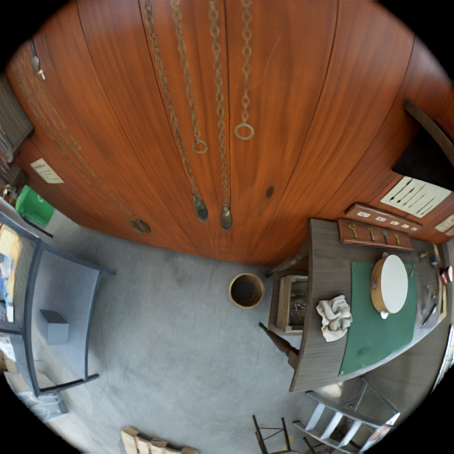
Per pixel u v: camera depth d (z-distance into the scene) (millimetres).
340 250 371
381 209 309
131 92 180
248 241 733
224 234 705
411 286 257
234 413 592
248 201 439
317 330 281
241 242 763
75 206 807
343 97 132
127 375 740
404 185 198
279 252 813
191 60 136
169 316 1038
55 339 507
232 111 212
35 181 542
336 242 384
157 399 645
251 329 976
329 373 211
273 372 783
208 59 134
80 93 151
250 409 607
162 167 366
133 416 466
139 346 901
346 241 362
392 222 317
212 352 901
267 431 423
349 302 300
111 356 815
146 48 109
